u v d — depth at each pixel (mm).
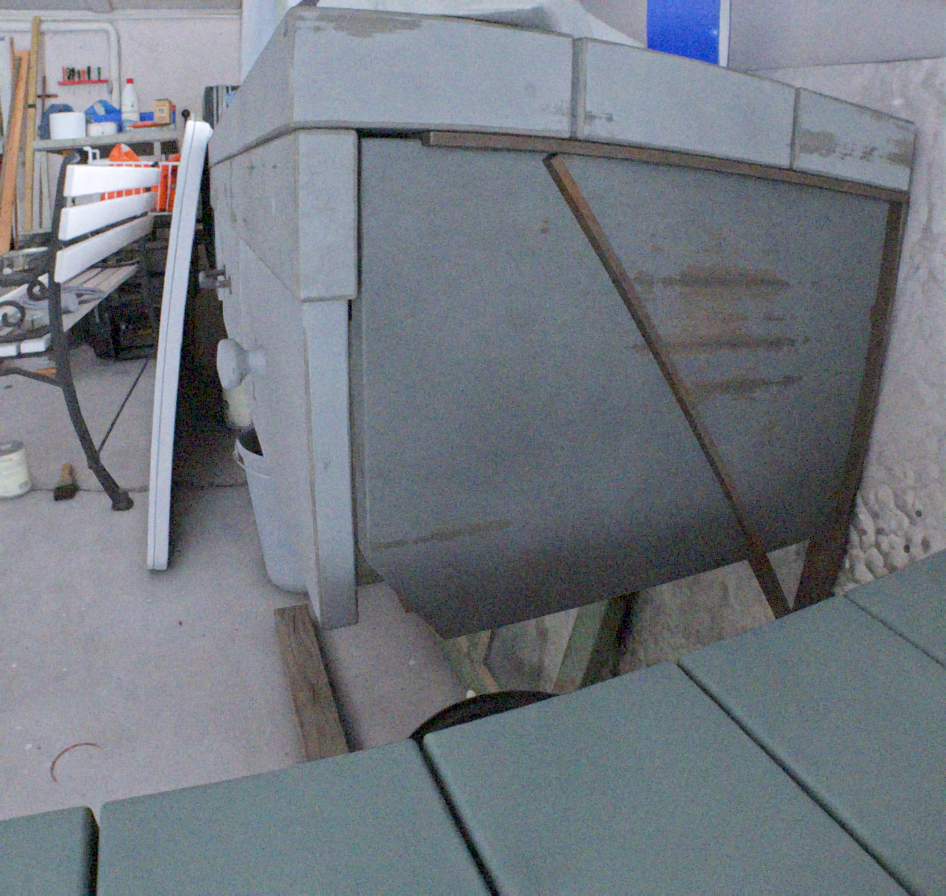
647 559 408
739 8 496
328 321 308
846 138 349
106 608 1154
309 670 1000
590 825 178
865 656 243
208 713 944
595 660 762
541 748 206
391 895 156
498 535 357
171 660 1045
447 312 305
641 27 618
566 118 281
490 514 350
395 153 271
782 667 240
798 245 376
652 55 286
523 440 343
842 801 180
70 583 1216
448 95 258
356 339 303
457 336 310
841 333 417
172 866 156
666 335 358
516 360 327
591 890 158
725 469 397
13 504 1494
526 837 174
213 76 4560
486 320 313
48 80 4092
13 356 1311
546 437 348
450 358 313
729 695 227
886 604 276
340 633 1145
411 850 169
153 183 2243
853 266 402
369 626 1168
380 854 167
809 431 434
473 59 257
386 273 287
